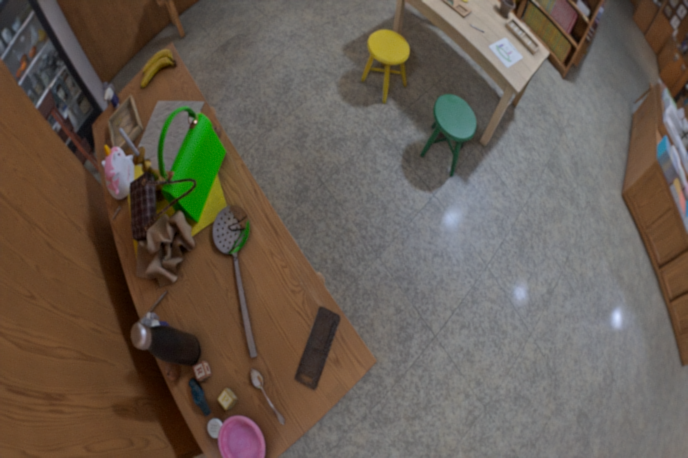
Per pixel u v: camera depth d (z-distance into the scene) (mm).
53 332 458
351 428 1340
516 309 1475
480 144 1782
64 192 784
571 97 1970
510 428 1281
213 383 701
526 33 1412
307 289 770
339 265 1575
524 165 1741
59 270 595
